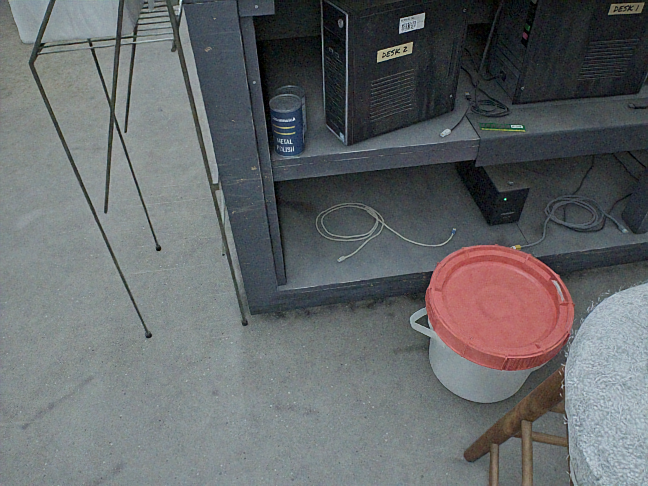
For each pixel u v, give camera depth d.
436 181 1.663
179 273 1.534
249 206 1.129
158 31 2.804
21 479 1.106
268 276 1.309
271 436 1.173
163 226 1.681
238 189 1.090
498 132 1.136
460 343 1.041
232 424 1.195
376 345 1.340
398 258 1.429
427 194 1.618
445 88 1.138
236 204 1.119
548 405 0.775
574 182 1.646
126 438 1.174
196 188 1.816
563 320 1.070
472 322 1.100
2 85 2.426
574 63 1.156
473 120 1.172
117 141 2.042
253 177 1.073
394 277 1.389
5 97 2.339
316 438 1.167
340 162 1.118
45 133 2.103
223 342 1.358
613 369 0.515
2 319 1.424
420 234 1.493
